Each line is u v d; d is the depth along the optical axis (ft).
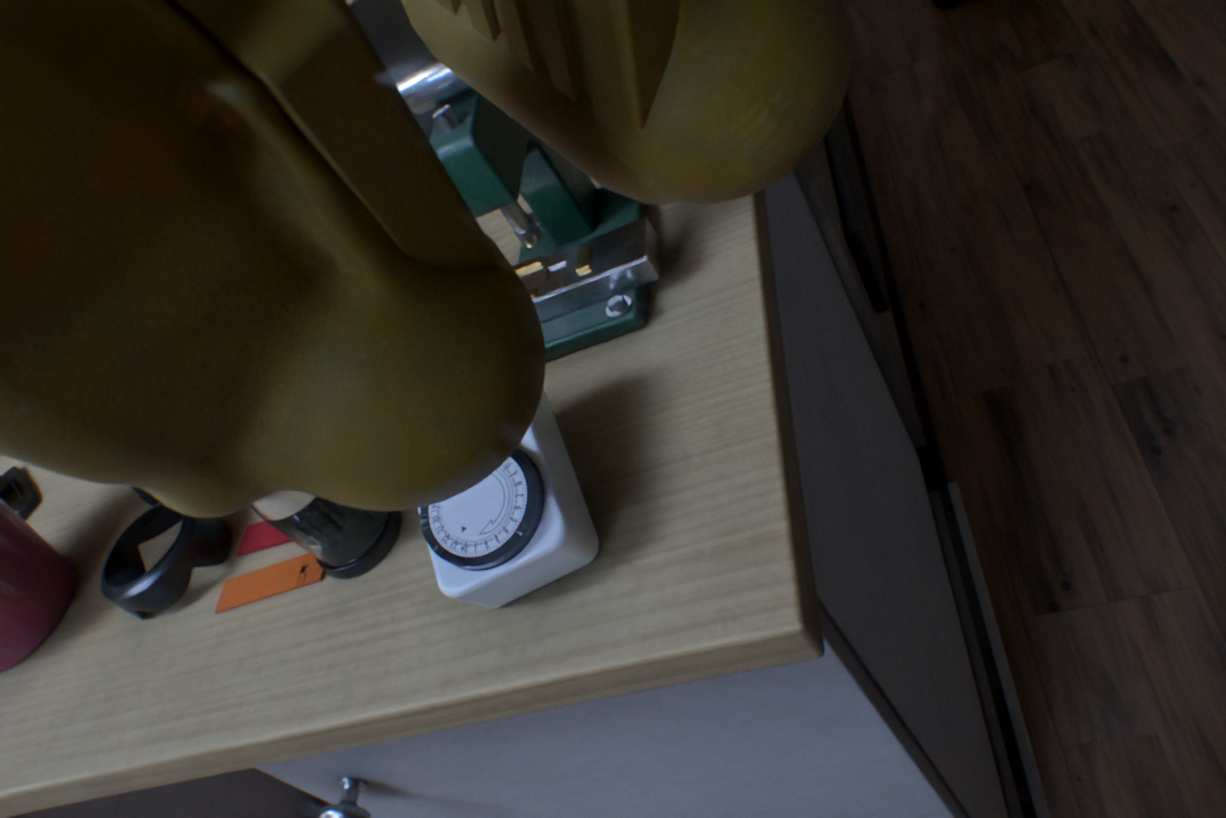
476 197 1.728
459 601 1.634
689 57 0.233
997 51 6.048
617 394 1.777
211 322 0.184
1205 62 5.138
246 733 1.682
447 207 0.206
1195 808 3.106
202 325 0.183
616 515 1.583
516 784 2.079
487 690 1.486
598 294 1.901
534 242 1.858
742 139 0.244
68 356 0.167
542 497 1.454
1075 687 3.493
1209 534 3.608
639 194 0.271
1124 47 5.513
